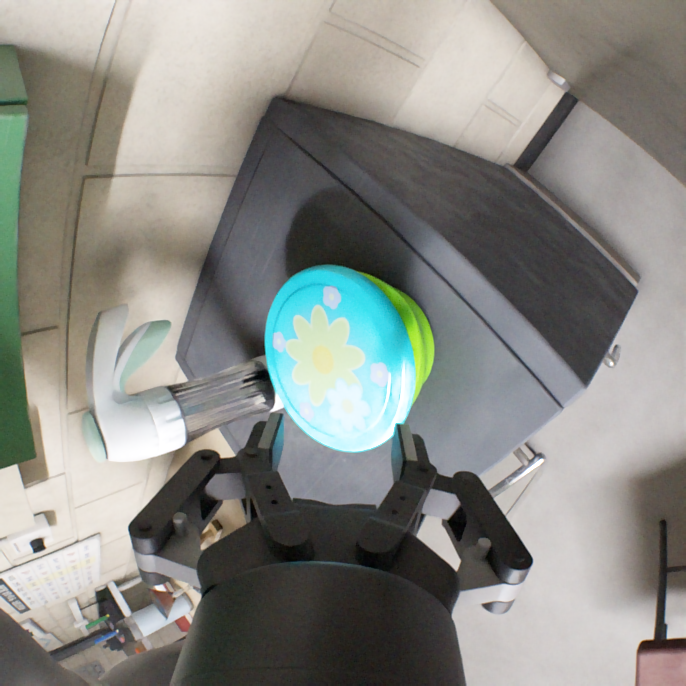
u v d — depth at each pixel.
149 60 0.295
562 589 1.119
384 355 0.280
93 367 0.325
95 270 0.437
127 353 0.350
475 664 1.414
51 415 0.562
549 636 1.168
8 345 0.246
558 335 0.301
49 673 0.254
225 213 0.490
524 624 1.233
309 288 0.313
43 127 0.278
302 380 0.339
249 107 0.405
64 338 0.481
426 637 0.080
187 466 0.165
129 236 0.436
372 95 0.493
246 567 0.120
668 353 0.832
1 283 0.210
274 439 0.193
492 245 0.369
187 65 0.323
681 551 0.844
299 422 0.353
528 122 0.789
